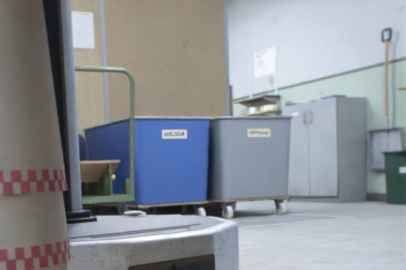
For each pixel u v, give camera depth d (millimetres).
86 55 4899
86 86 4916
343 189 5964
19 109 246
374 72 5901
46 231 256
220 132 4354
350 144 5964
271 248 2634
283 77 7145
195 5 5288
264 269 2068
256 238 3068
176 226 838
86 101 4924
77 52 4866
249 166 4447
